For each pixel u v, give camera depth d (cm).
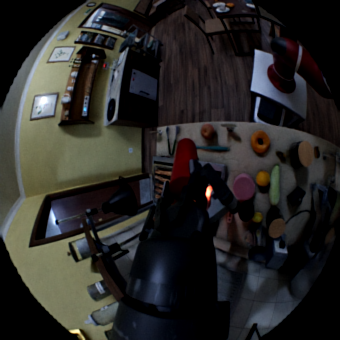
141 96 157.8
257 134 37.6
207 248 6.4
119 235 63.5
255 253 34.4
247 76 85.2
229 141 50.6
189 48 124.1
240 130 45.6
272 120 67.4
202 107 139.4
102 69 123.4
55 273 17.5
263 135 35.7
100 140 161.6
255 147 39.4
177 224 9.5
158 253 5.9
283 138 30.5
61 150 109.3
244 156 46.4
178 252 5.8
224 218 57.1
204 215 8.2
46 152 87.7
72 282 20.1
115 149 187.8
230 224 54.7
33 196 69.0
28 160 59.7
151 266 5.2
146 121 177.0
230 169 52.4
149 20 130.3
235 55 82.3
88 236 31.4
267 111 68.3
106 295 18.1
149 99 171.7
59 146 105.4
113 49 118.6
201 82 130.8
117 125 179.4
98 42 84.2
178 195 17.5
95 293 16.1
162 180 74.8
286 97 26.4
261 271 29.1
